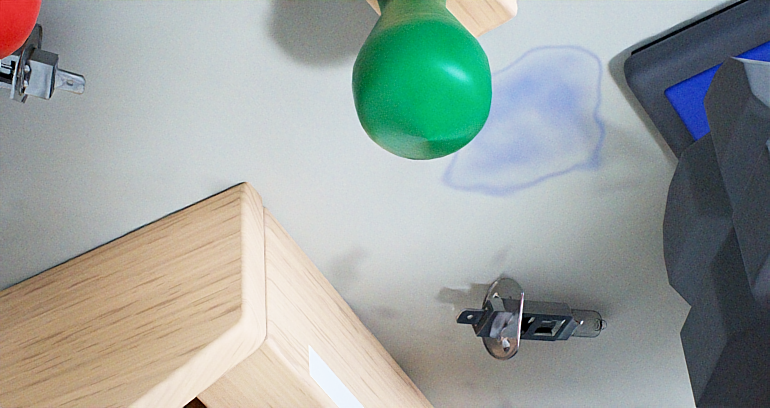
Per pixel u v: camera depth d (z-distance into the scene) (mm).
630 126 572
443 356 635
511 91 561
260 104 559
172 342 549
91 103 555
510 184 585
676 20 547
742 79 130
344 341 599
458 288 614
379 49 466
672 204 141
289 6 536
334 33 543
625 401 655
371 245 599
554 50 552
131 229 589
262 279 560
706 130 553
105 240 592
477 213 593
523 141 574
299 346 565
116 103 556
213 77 552
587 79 559
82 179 575
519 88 560
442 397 649
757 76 130
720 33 534
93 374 557
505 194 588
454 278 611
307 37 544
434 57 460
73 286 586
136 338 557
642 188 590
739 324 128
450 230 597
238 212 570
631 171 585
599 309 624
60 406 555
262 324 547
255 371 557
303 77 553
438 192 586
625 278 615
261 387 561
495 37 547
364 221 592
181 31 540
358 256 602
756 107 128
